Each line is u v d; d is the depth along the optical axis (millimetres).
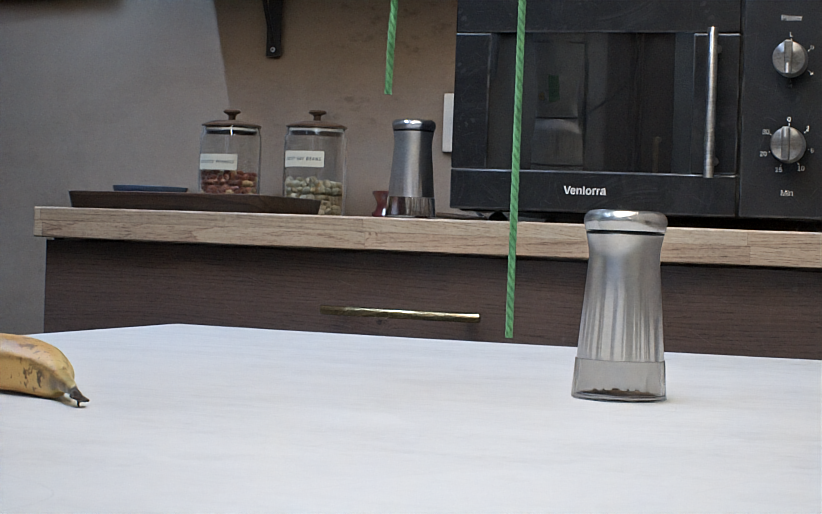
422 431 809
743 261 1734
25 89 2551
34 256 2544
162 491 580
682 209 1795
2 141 2565
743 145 1773
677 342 1787
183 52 2457
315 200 2094
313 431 789
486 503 588
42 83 2541
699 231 1749
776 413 967
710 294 1775
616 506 591
